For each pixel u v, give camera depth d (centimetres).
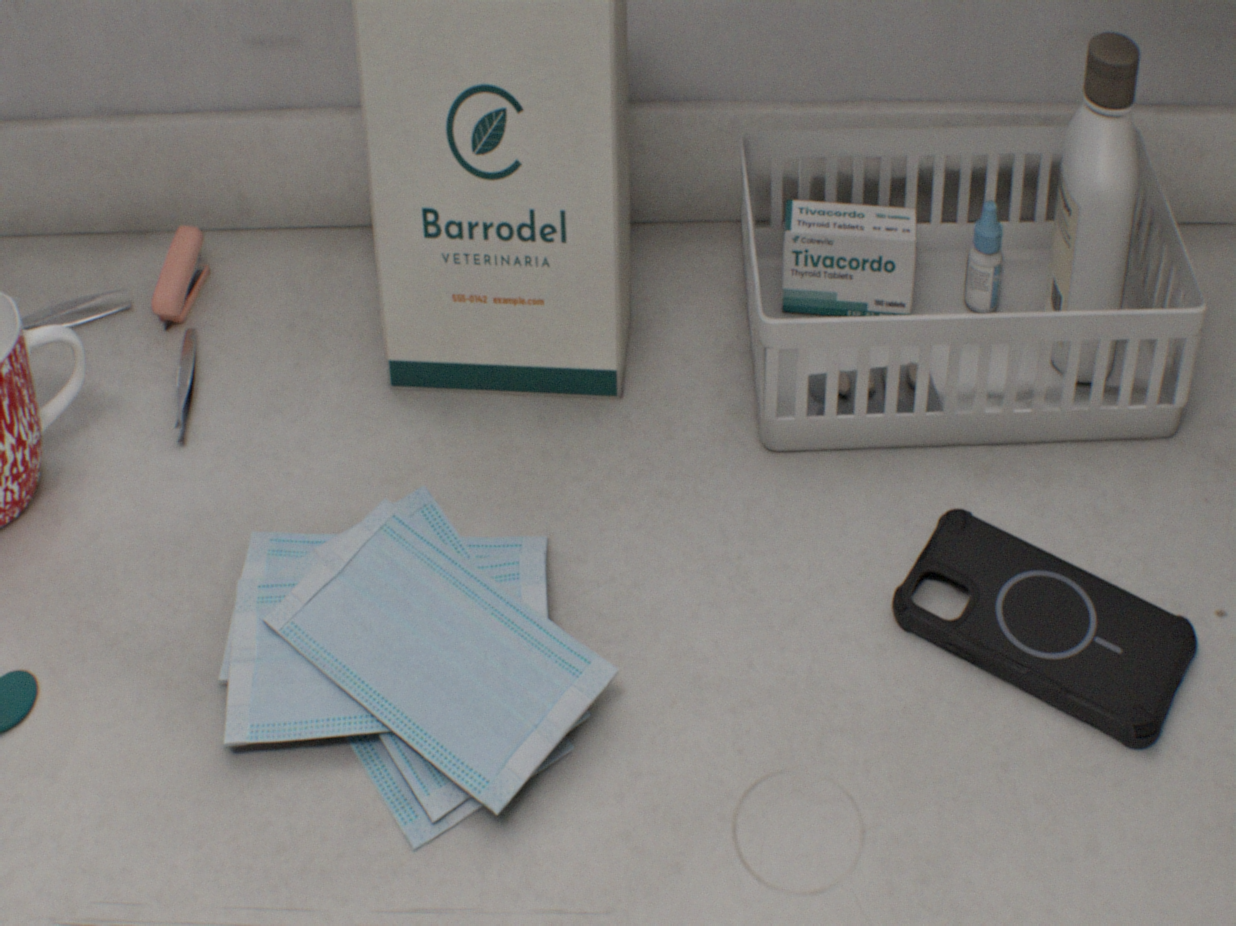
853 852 86.6
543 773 90.4
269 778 90.5
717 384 110.5
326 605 95.9
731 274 118.0
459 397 110.2
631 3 115.3
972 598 96.1
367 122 101.2
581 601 98.4
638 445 106.9
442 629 94.2
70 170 120.4
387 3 97.2
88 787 90.1
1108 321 101.1
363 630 94.6
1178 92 117.5
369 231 122.2
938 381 109.9
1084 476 104.2
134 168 120.2
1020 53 116.4
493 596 95.9
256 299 117.4
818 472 105.0
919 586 98.6
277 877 86.3
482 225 104.0
